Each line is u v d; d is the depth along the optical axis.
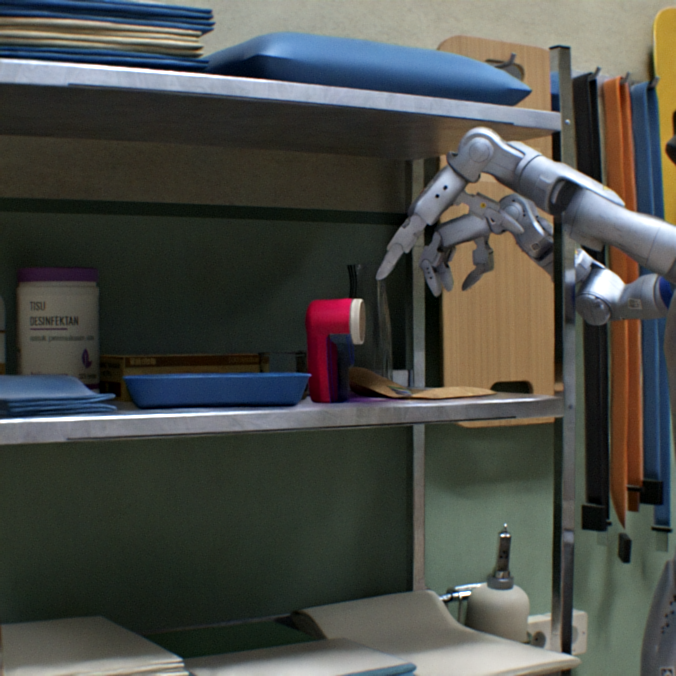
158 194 2.061
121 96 1.600
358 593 2.257
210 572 2.110
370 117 1.797
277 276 2.173
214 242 2.112
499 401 1.855
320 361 1.804
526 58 2.384
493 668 1.825
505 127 1.884
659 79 2.519
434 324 2.337
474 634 2.067
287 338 2.183
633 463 2.505
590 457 2.461
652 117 2.564
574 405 1.927
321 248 2.216
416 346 2.257
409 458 2.266
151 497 2.056
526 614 2.252
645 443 2.550
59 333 1.793
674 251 1.572
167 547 2.070
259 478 2.156
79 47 1.590
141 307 2.047
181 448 2.083
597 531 2.434
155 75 1.579
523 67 2.380
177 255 2.079
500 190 2.344
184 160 2.084
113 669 1.640
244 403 1.734
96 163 2.006
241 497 2.139
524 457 2.446
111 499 2.021
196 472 2.097
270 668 1.767
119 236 2.027
